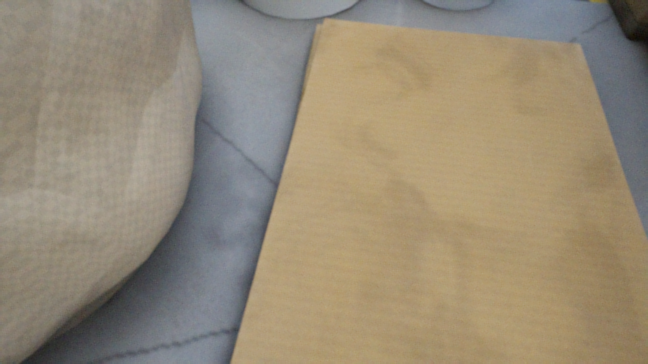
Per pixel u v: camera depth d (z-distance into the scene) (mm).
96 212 179
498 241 271
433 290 251
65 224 170
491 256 265
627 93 398
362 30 409
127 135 193
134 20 171
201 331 259
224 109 375
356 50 390
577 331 238
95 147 174
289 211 283
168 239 296
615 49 438
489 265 261
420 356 228
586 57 429
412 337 234
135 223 205
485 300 247
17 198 150
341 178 300
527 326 239
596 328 239
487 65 379
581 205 290
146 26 181
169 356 250
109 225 189
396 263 261
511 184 299
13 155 144
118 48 168
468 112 343
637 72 417
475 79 367
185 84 253
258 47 430
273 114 372
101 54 160
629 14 449
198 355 250
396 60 382
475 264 261
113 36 162
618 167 311
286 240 270
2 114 134
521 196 293
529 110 345
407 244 269
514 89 360
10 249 155
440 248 267
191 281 278
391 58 384
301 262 261
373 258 263
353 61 381
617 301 249
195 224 304
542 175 305
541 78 369
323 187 295
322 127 331
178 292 273
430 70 374
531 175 304
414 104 348
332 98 351
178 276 280
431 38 403
